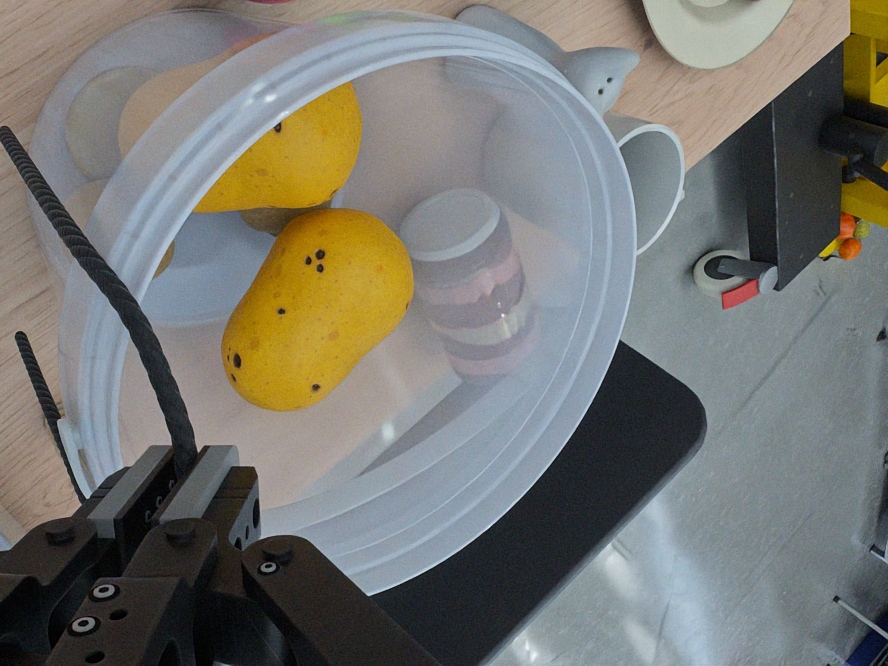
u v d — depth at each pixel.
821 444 3.234
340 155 0.299
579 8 0.467
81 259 0.177
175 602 0.110
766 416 2.759
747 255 2.189
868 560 4.698
